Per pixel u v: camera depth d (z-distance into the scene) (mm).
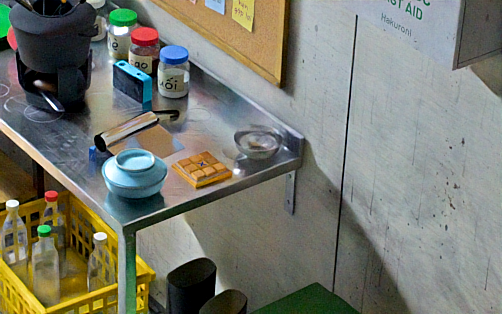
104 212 3126
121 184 3115
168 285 3660
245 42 3363
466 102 2838
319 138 3263
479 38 2645
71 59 3376
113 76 3540
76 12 3364
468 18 2600
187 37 3579
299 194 3391
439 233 3023
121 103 3492
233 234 3680
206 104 3502
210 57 3523
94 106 3476
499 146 2800
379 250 3207
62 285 4204
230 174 3248
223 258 3754
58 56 3355
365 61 3051
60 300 4148
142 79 3464
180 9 3544
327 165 3269
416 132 2986
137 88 3481
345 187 3239
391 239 3160
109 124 3411
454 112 2875
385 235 3173
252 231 3603
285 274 3541
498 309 2944
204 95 3536
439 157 2952
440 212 3001
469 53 2646
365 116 3106
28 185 4449
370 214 3194
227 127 3419
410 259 3128
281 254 3529
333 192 3281
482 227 2910
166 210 3139
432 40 2658
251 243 3624
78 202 4226
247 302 3723
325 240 3362
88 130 3386
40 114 3437
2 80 3562
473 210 2916
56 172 3257
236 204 3626
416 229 3081
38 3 3465
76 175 3230
